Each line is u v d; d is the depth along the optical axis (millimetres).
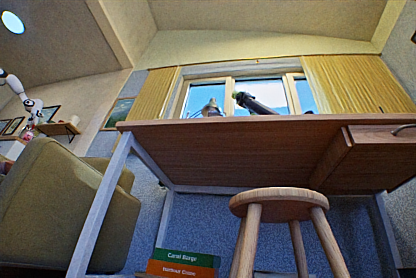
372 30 1876
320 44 2093
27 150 592
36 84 2901
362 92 1488
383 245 894
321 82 1625
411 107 1313
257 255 1007
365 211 1018
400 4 1447
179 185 1257
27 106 1646
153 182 1403
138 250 1129
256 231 414
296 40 2222
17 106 2683
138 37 2591
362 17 1826
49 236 597
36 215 558
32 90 2898
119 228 992
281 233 1049
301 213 509
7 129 2314
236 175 1036
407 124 560
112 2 1999
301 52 2050
